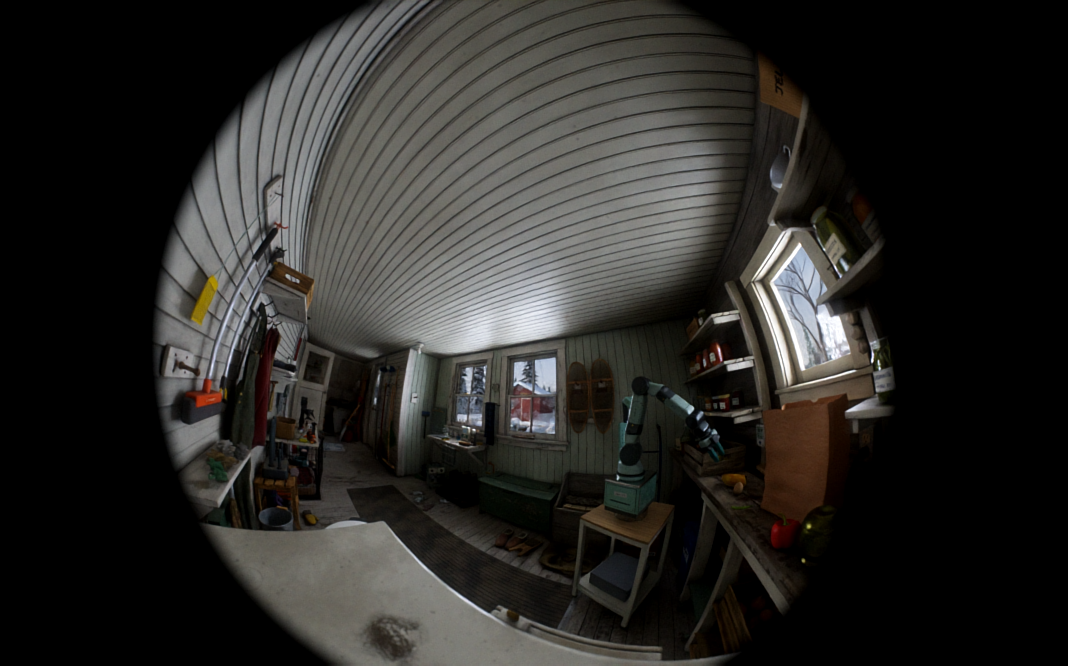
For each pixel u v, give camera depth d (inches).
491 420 88.10
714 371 33.04
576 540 41.60
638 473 27.97
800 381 11.79
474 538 45.01
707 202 20.71
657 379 61.20
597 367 75.16
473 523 54.71
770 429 10.30
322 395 107.58
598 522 26.45
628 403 37.85
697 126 9.75
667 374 59.65
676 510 31.08
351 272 42.89
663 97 8.15
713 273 37.09
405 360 111.98
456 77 8.53
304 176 10.73
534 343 94.71
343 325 80.07
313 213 21.13
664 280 44.56
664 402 29.10
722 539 13.76
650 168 19.25
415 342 101.73
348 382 156.20
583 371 77.72
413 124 13.63
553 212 30.88
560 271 46.72
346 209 23.91
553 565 32.25
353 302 58.97
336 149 12.04
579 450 67.55
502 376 97.44
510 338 90.75
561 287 53.00
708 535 15.44
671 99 7.92
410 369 109.53
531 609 17.22
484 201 28.80
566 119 14.90
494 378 100.71
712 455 19.39
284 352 43.20
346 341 106.57
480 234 36.24
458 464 94.81
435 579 6.68
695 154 13.94
